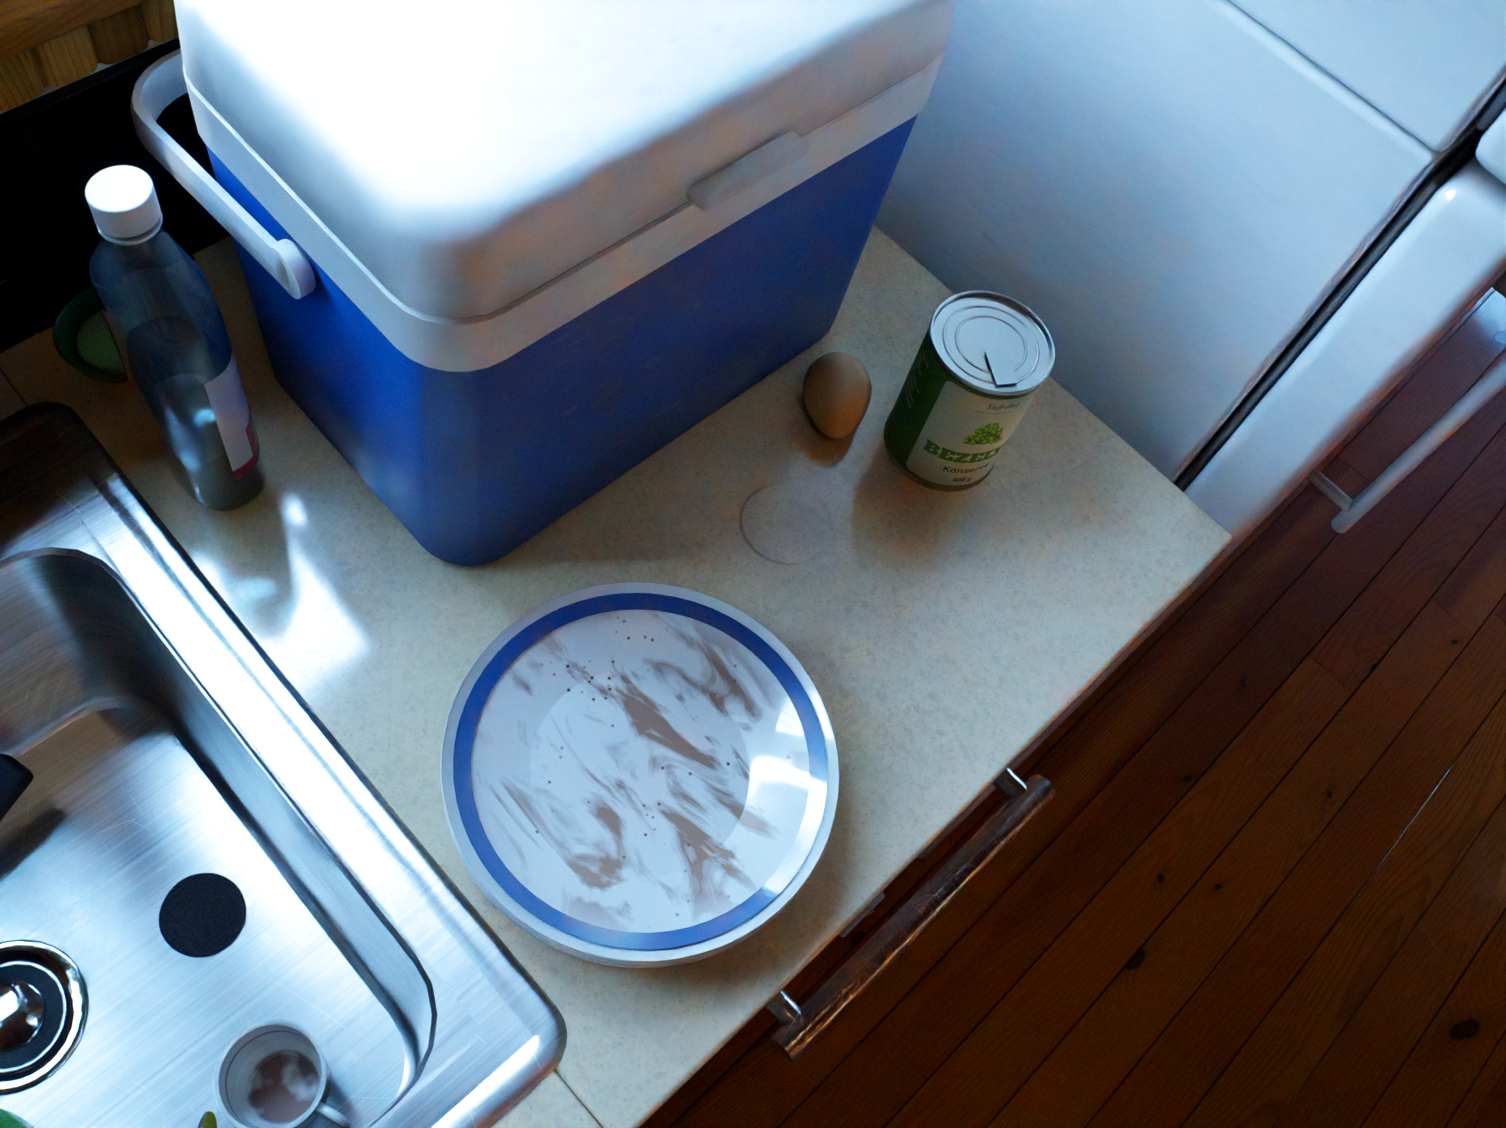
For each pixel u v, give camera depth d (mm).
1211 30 692
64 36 659
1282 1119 1540
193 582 714
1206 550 839
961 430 772
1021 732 751
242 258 689
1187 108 730
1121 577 817
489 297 537
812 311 821
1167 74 727
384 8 559
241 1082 732
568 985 641
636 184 555
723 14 592
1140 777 1746
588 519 779
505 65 552
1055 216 849
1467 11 588
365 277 552
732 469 813
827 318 851
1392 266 691
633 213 569
